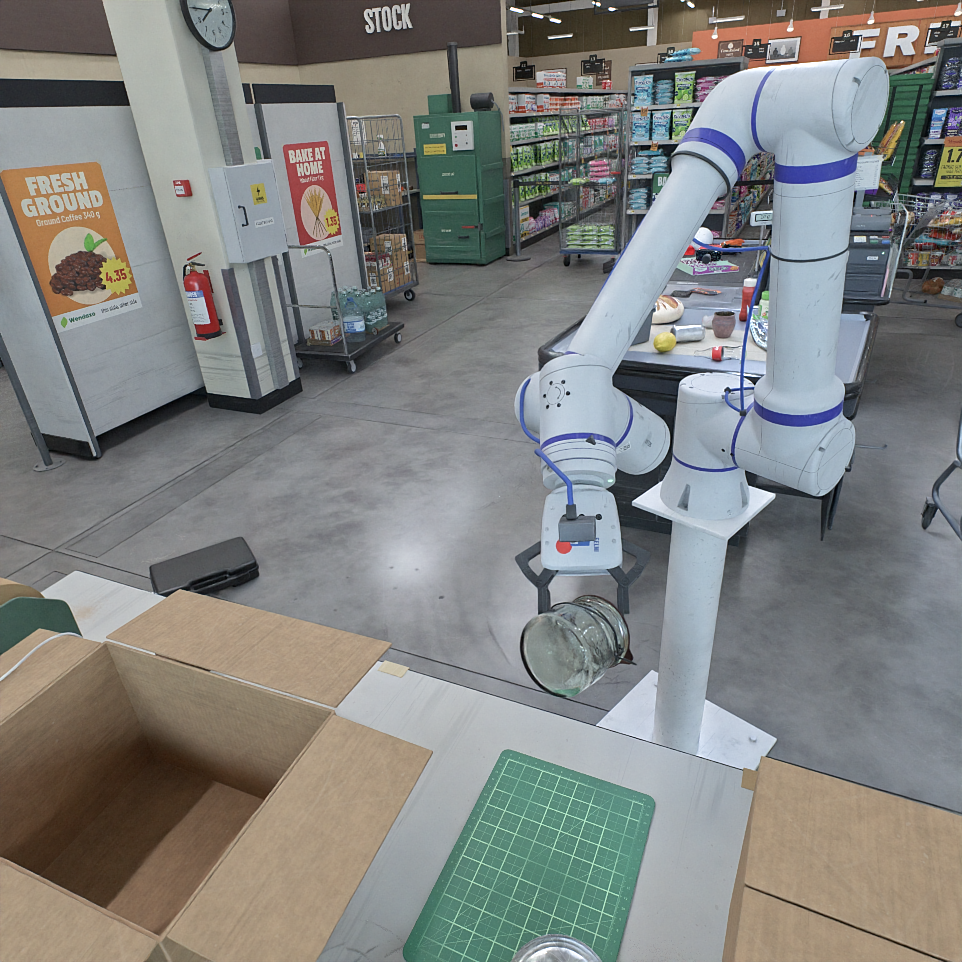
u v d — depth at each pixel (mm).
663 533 2978
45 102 3470
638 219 7974
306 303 5558
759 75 1026
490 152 8160
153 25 3506
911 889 507
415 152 8898
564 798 897
